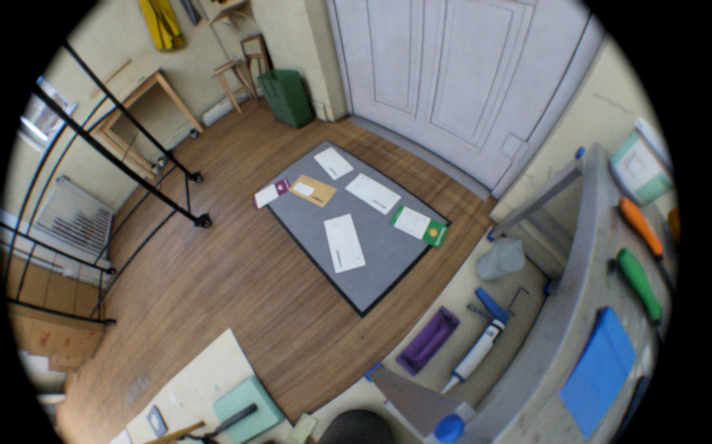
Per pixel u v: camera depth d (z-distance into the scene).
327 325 0.595
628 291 0.065
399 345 0.523
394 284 0.606
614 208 0.100
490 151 0.552
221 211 0.909
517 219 0.403
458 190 0.708
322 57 0.685
